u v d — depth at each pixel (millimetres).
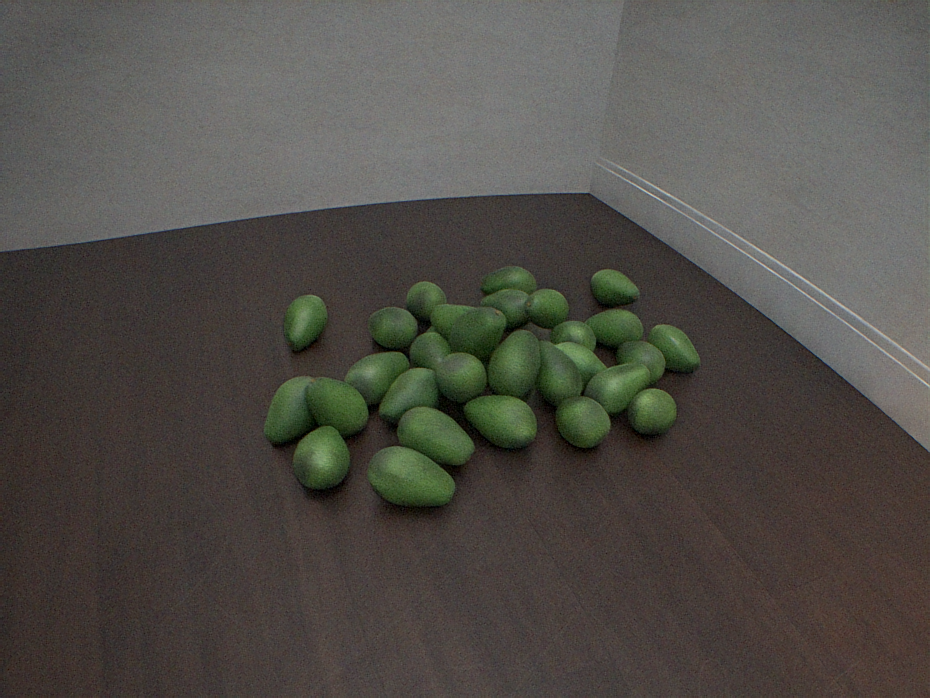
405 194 1204
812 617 562
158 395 705
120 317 829
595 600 554
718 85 918
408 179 1181
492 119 1144
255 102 961
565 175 1303
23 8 785
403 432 621
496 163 1223
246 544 562
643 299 972
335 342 804
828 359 895
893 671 527
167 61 873
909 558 629
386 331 757
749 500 662
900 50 661
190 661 477
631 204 1228
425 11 954
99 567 529
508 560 575
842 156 764
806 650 536
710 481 677
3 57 808
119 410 682
